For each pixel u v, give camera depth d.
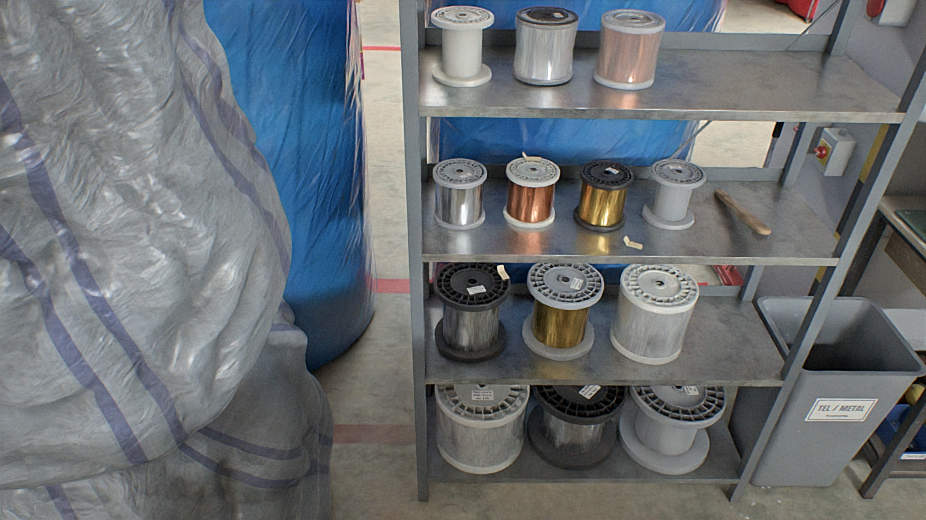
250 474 1.244
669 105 1.268
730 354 1.786
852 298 1.974
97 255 0.872
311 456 1.591
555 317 1.700
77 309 0.867
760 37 1.515
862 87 1.363
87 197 0.821
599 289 1.687
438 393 1.901
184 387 1.014
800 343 1.634
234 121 1.086
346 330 2.487
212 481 1.189
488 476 1.959
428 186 1.689
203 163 0.922
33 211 0.811
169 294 0.905
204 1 1.592
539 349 1.758
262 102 1.800
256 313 1.094
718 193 1.662
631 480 1.967
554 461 1.980
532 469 1.982
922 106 1.253
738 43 1.523
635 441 2.038
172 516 1.109
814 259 1.473
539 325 1.754
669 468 1.962
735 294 1.981
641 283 1.714
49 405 0.941
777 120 1.269
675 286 1.707
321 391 1.813
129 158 0.849
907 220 1.862
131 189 0.858
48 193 0.794
